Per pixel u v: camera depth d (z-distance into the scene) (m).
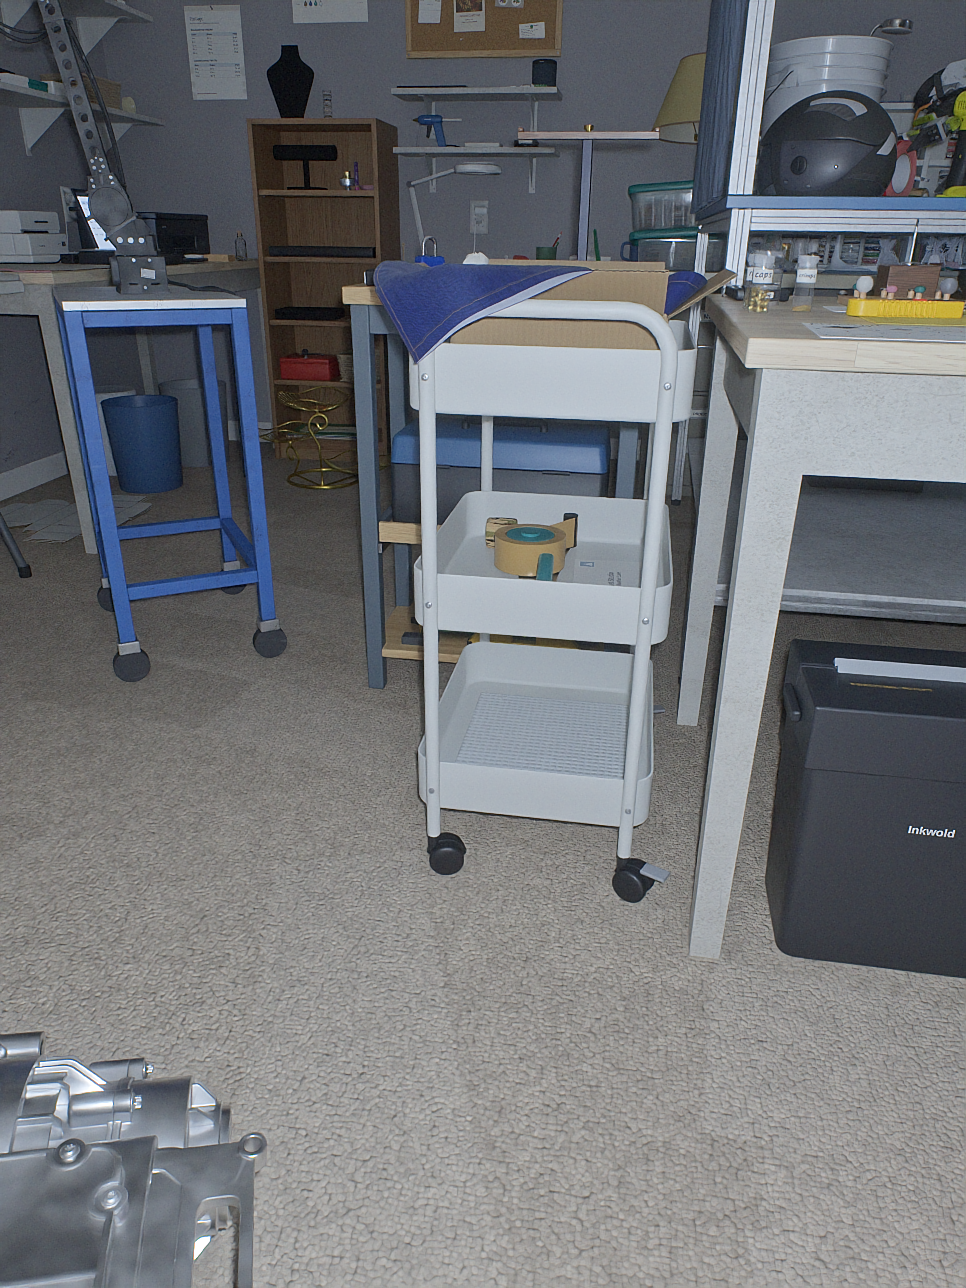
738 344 0.904
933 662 1.101
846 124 1.788
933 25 2.971
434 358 1.014
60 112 2.971
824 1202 0.864
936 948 1.111
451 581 1.133
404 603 1.986
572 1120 0.940
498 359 1.012
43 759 1.563
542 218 3.398
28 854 1.326
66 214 3.256
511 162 3.338
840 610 1.728
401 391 1.795
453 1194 0.866
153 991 1.091
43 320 2.292
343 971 1.125
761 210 1.477
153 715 1.710
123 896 1.246
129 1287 0.567
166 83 3.418
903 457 0.877
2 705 1.738
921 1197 0.869
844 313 1.105
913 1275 0.804
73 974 1.114
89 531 2.527
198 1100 0.777
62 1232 0.581
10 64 2.925
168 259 2.770
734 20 1.426
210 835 1.374
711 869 1.097
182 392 3.363
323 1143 0.912
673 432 3.107
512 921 1.211
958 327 0.948
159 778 1.514
